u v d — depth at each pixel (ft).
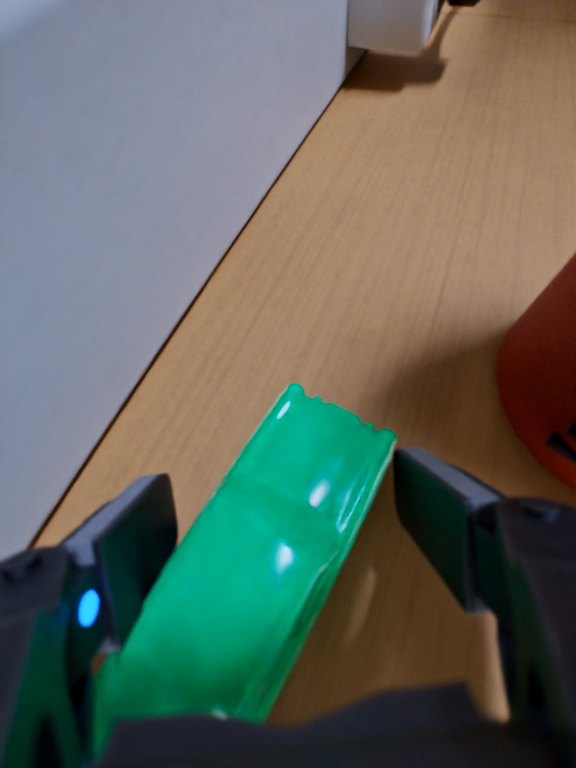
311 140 0.634
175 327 0.454
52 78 0.217
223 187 0.435
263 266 0.493
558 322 0.265
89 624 0.176
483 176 0.547
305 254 0.497
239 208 0.487
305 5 0.469
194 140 0.358
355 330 0.429
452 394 0.379
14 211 0.224
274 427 0.306
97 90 0.247
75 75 0.230
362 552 0.315
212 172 0.404
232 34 0.356
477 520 0.190
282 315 0.449
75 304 0.291
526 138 0.587
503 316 0.421
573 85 0.658
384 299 0.448
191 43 0.311
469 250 0.476
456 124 0.622
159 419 0.394
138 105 0.283
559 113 0.616
